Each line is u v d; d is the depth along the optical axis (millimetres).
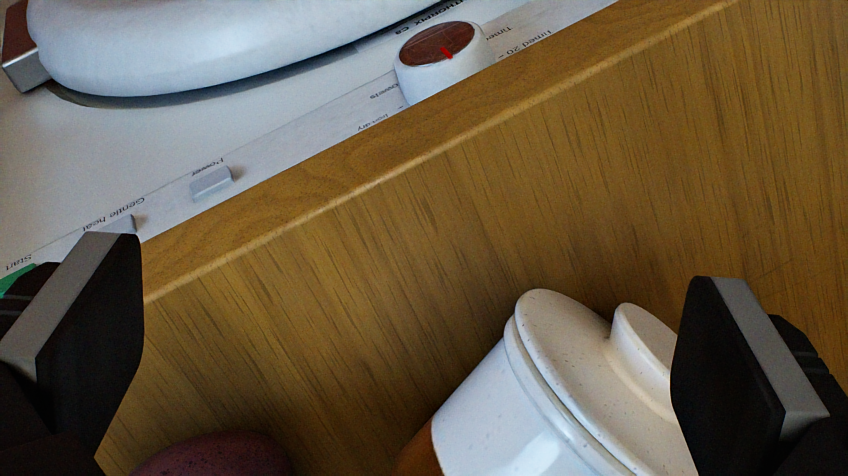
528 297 374
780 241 436
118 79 613
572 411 328
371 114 490
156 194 506
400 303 388
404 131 376
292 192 371
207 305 361
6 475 83
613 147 383
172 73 590
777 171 415
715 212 416
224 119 559
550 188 383
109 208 526
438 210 372
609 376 350
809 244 443
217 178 487
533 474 339
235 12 567
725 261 432
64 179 574
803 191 426
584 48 376
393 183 360
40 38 673
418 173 361
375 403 410
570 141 375
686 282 431
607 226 402
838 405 121
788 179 420
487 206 378
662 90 377
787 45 385
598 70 364
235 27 566
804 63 392
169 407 378
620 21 382
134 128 594
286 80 569
